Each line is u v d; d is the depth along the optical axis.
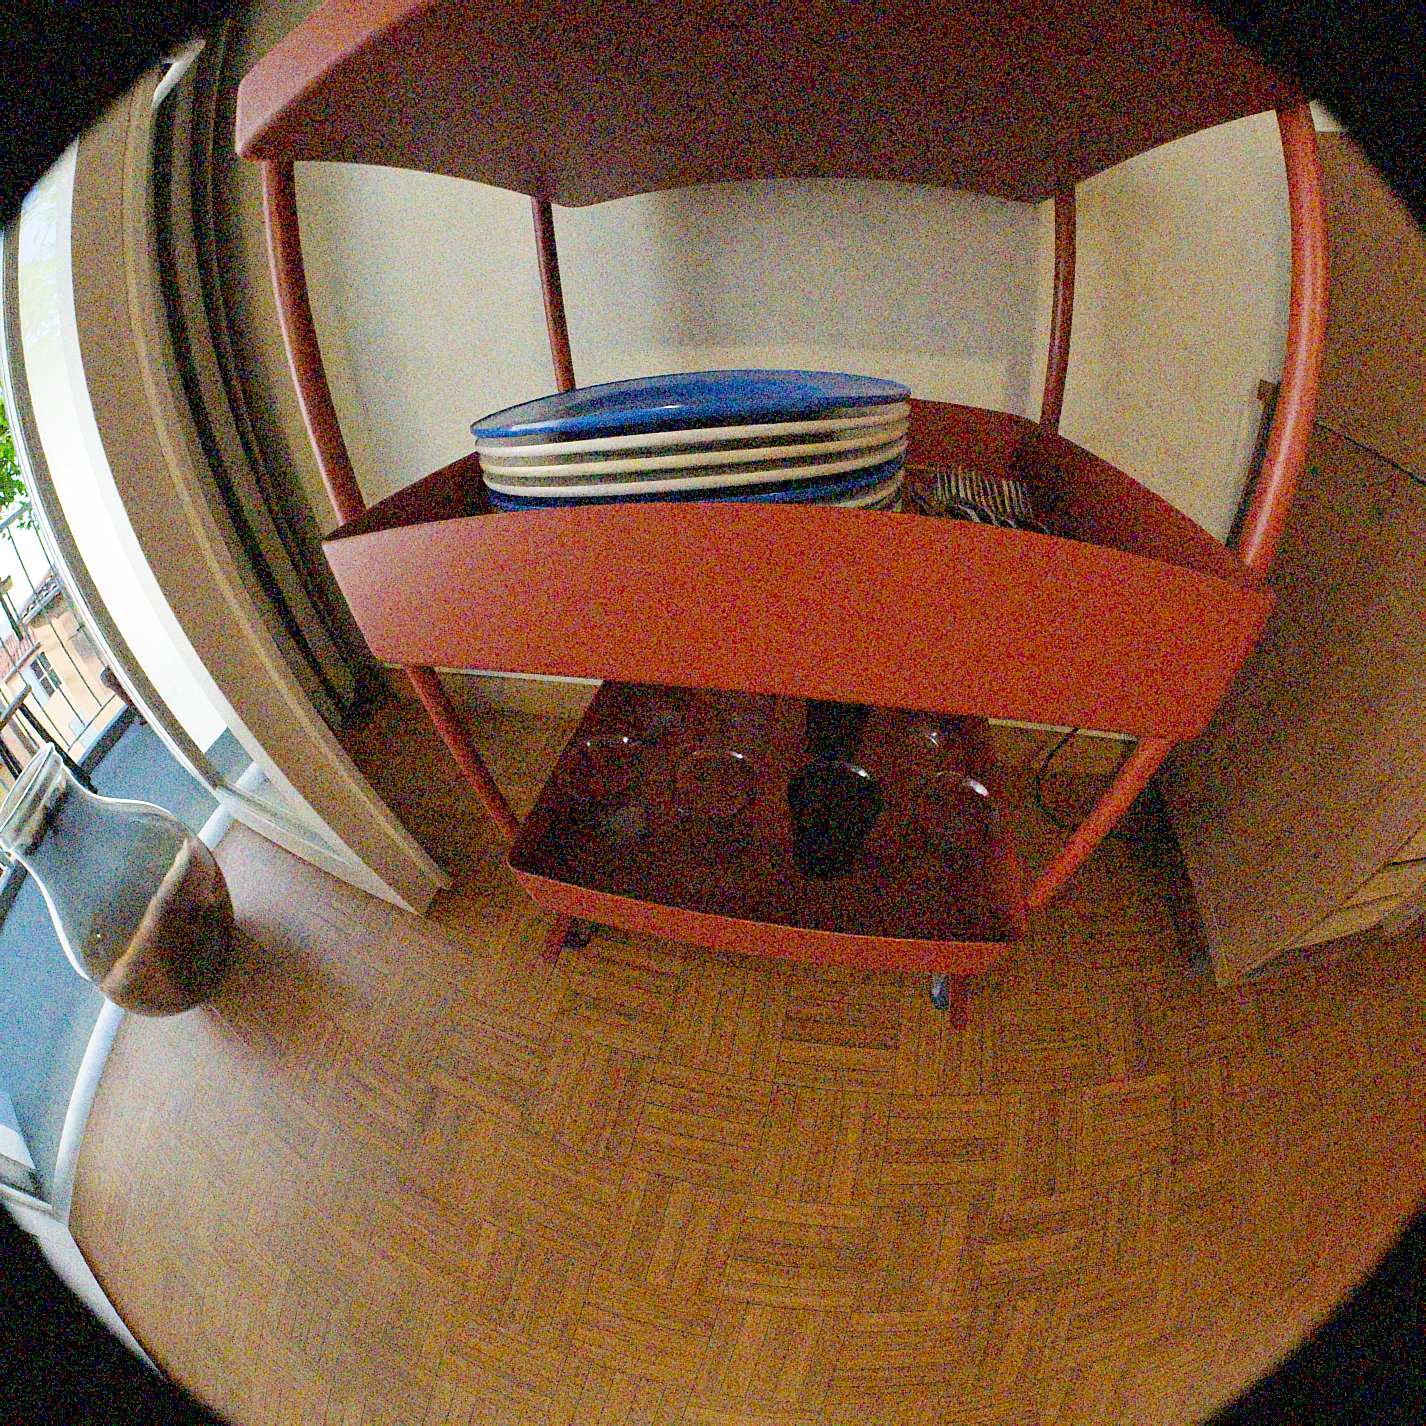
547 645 0.183
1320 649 0.208
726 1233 0.279
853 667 0.160
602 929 0.530
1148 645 0.122
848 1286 0.223
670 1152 0.344
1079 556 0.112
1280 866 0.239
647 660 0.178
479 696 0.824
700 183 0.245
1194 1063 0.289
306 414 0.153
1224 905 0.308
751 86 0.101
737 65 0.082
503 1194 0.298
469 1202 0.285
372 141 0.077
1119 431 0.333
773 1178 0.319
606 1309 0.212
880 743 0.530
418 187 0.260
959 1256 0.225
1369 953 0.230
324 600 0.760
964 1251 0.227
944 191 0.230
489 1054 0.414
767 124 0.143
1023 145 0.108
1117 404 0.315
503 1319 0.186
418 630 0.193
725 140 0.166
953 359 0.347
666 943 0.515
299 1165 0.263
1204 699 0.126
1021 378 0.338
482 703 0.836
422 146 0.101
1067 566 0.115
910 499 0.334
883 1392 0.115
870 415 0.199
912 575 0.132
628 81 0.090
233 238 0.239
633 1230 0.281
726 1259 0.258
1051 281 0.259
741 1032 0.435
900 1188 0.294
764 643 0.161
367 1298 0.159
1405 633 0.102
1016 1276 0.188
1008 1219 0.241
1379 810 0.127
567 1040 0.431
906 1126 0.341
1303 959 0.235
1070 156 0.099
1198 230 0.139
